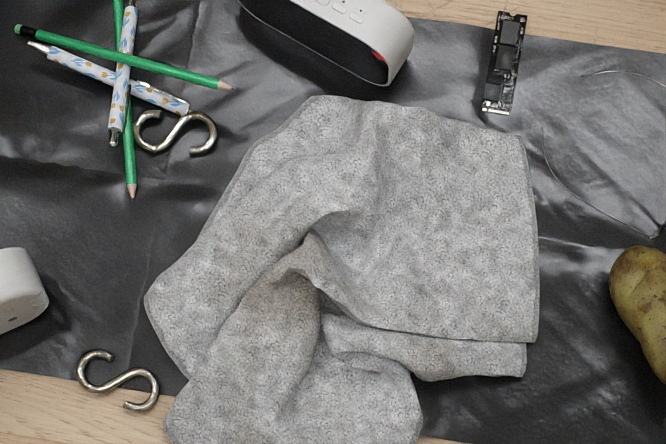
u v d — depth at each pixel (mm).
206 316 1235
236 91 1305
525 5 1324
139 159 1290
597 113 1298
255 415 1217
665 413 1234
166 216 1275
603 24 1319
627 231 1271
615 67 1308
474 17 1322
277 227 1229
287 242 1231
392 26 1241
